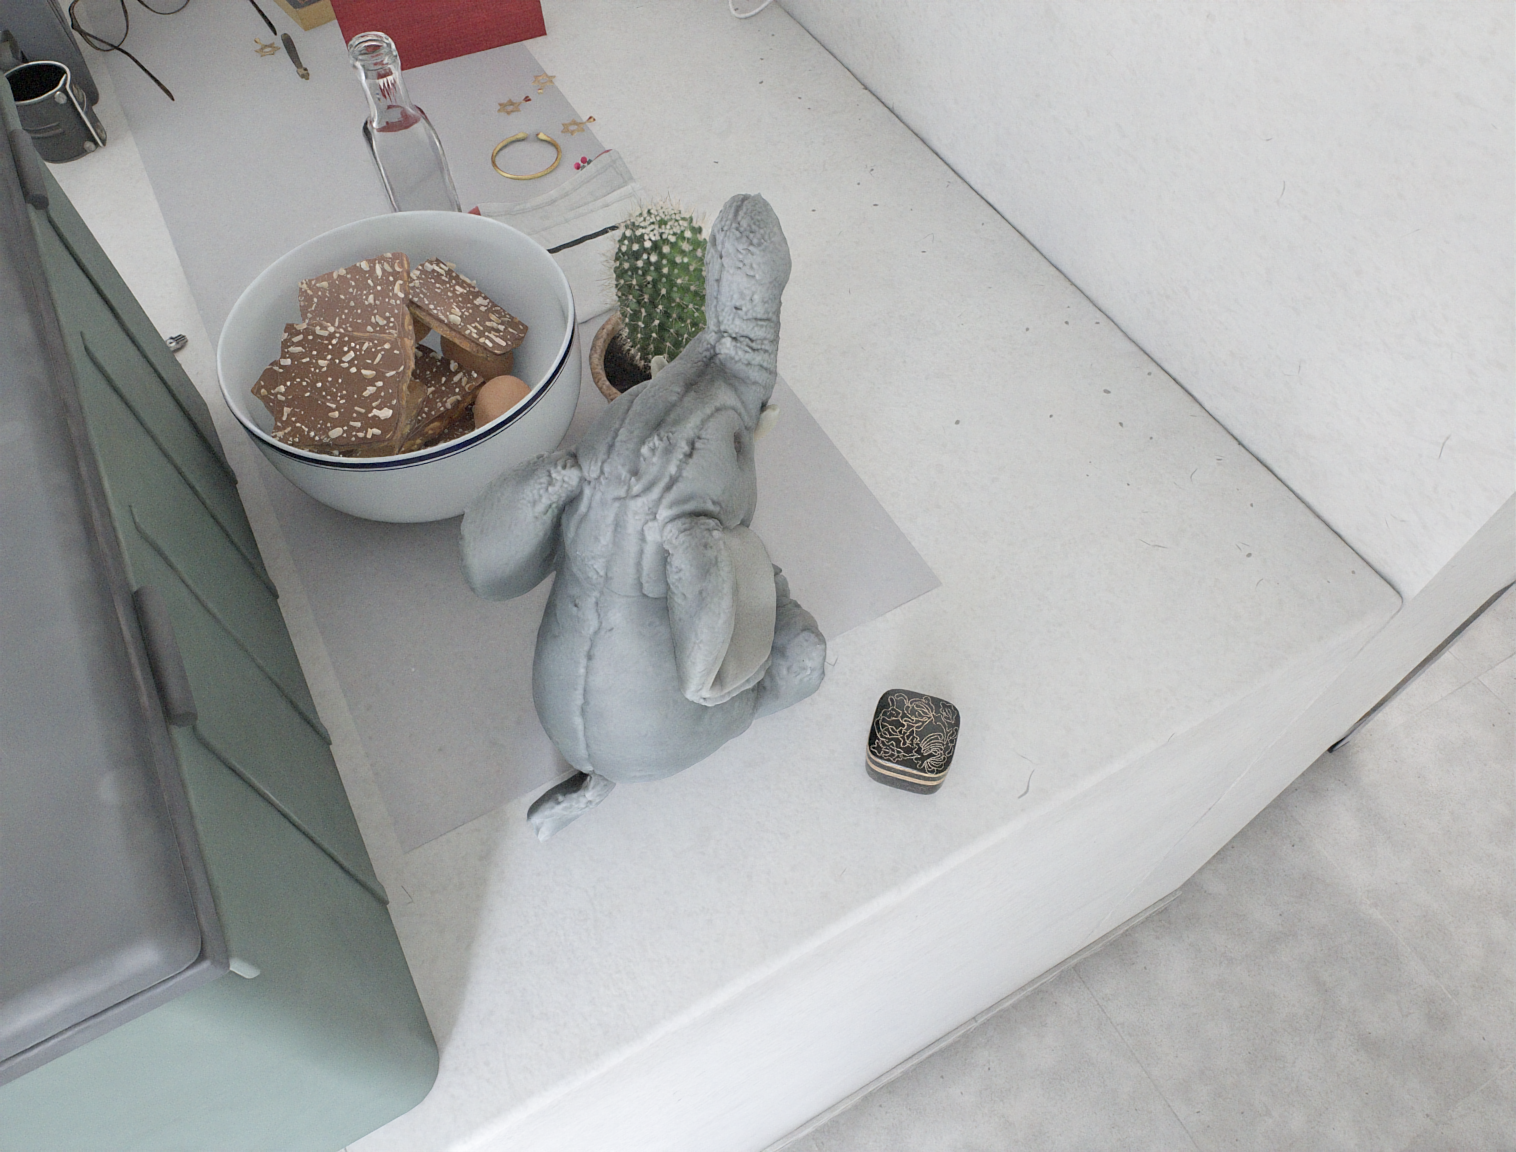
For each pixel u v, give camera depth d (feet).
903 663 2.179
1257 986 5.039
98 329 1.797
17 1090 1.005
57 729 1.036
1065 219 2.725
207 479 2.128
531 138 3.158
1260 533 2.342
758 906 1.913
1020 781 2.035
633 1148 2.595
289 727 1.807
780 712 2.123
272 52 3.416
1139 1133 4.709
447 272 2.460
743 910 1.910
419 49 3.325
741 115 3.210
